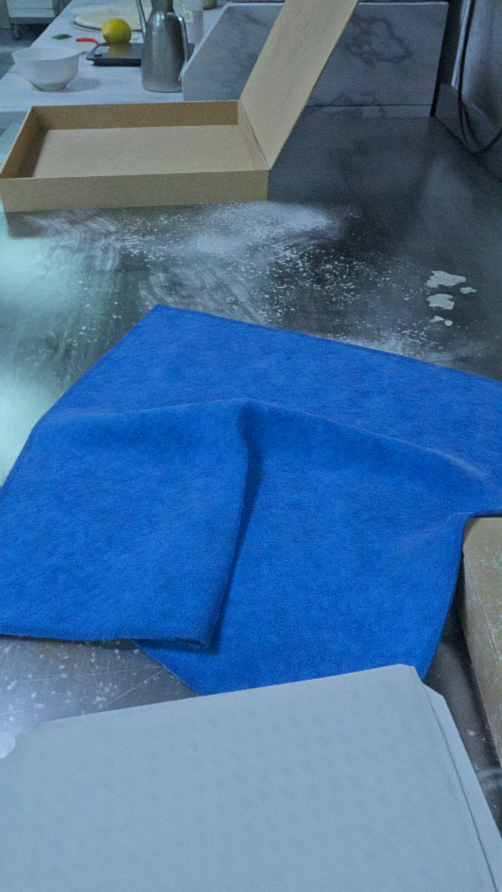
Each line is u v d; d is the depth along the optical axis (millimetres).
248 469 441
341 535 398
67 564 380
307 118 1154
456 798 219
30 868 202
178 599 350
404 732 234
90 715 241
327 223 762
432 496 423
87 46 1515
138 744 230
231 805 216
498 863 206
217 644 341
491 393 508
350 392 506
